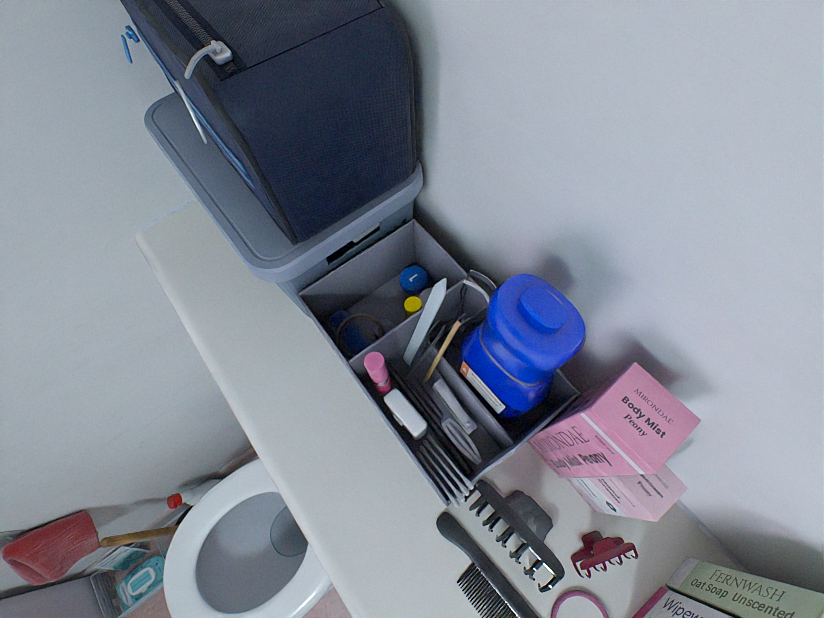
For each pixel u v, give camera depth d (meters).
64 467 0.749
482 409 0.337
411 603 0.325
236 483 0.962
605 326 0.288
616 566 0.332
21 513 0.767
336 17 0.218
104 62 0.352
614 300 0.263
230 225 0.325
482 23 0.216
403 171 0.313
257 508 1.094
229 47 0.206
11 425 0.590
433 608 0.324
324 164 0.253
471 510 0.328
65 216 0.426
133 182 0.446
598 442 0.245
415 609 0.324
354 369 0.347
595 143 0.203
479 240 0.367
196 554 0.909
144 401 0.758
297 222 0.278
